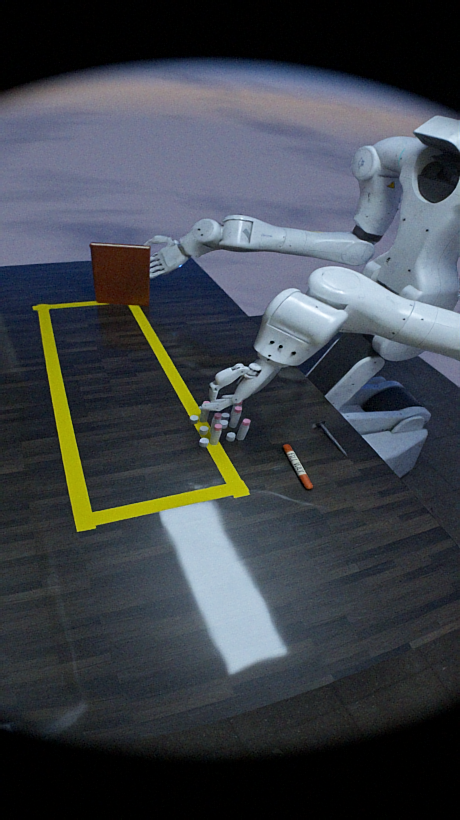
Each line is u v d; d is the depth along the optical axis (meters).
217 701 0.429
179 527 0.615
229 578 0.559
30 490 0.638
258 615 0.520
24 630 0.472
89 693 0.421
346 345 1.023
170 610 0.515
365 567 0.589
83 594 0.519
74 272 1.277
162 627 0.496
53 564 0.548
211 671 0.457
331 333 0.523
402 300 0.537
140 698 0.424
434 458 1.702
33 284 1.188
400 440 1.274
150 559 0.570
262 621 0.514
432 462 1.682
